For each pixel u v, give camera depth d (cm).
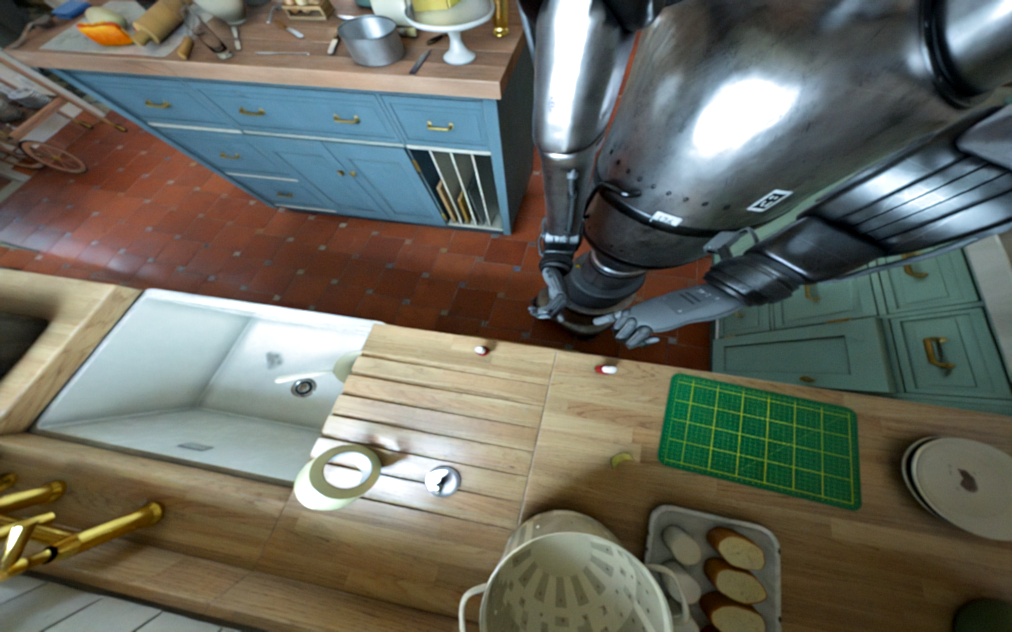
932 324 57.3
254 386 68.9
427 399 41.6
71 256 164.4
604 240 45.2
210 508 37.3
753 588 30.8
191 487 38.3
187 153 120.4
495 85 68.4
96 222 173.5
